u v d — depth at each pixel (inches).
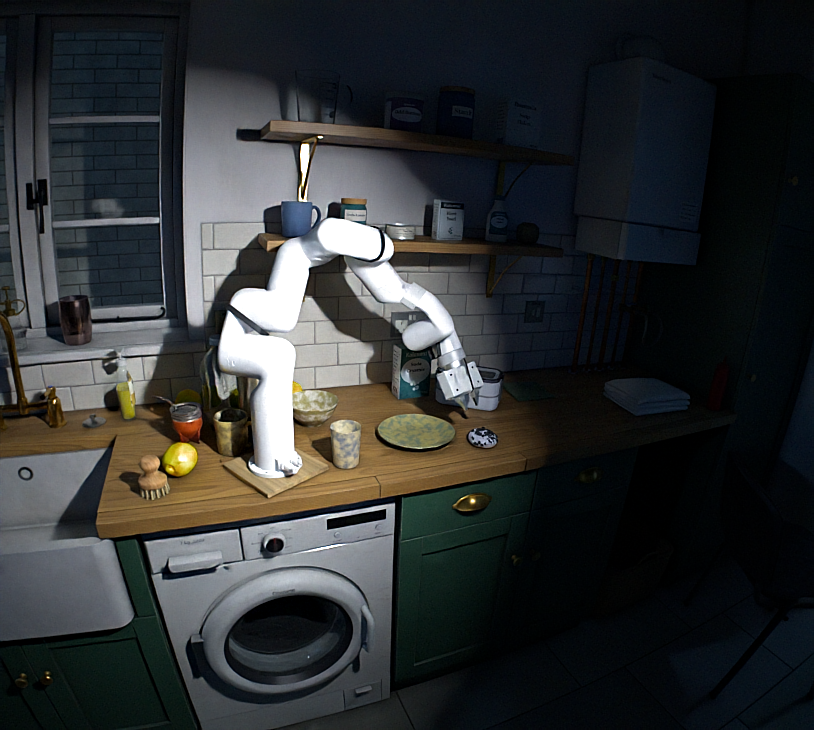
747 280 66.22
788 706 58.48
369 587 51.52
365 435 54.67
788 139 57.30
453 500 51.31
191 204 51.59
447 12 55.84
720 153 67.16
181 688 44.62
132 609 39.65
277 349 41.08
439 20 55.84
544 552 61.53
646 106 59.81
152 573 40.27
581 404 68.19
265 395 41.80
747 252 65.66
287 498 42.16
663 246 68.22
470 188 65.74
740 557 60.52
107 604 36.94
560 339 80.99
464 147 53.69
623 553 88.21
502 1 58.08
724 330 70.61
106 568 36.15
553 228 73.57
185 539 40.42
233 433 46.72
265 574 45.74
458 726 57.15
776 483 83.98
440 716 58.41
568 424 61.68
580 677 65.45
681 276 76.82
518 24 60.15
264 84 50.41
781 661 66.66
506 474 52.27
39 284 51.60
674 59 72.67
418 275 66.61
